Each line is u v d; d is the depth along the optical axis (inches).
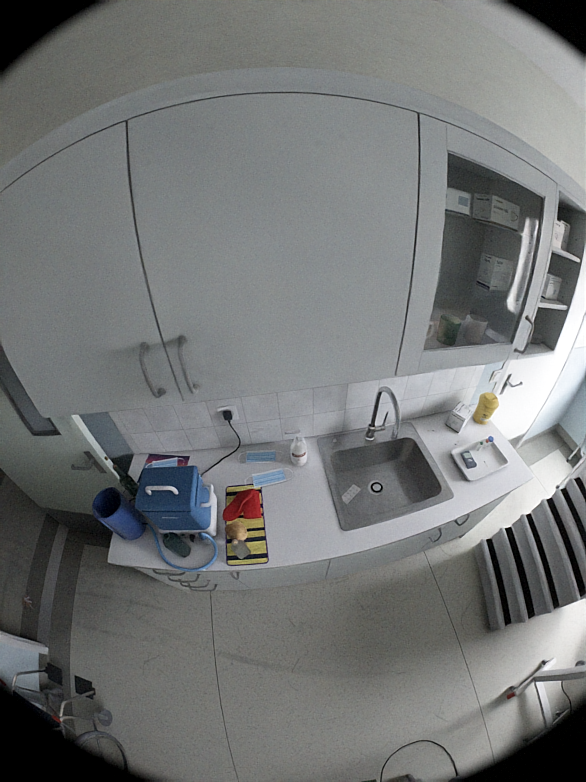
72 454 35.14
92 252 13.99
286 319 20.75
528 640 24.28
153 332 19.14
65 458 35.50
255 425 44.81
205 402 40.08
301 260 18.08
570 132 14.30
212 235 15.80
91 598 38.90
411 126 12.08
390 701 23.18
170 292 17.58
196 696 23.87
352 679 29.98
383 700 23.79
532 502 59.84
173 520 28.10
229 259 17.10
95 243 13.68
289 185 14.58
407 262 19.22
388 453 49.09
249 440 46.85
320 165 13.92
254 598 48.78
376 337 23.17
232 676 30.42
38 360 17.40
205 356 21.40
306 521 34.87
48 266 13.15
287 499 38.07
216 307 19.08
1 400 25.05
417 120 11.70
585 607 21.49
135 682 22.39
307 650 37.35
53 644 20.41
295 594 49.95
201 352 21.10
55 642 21.39
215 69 13.10
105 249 14.22
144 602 43.10
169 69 11.49
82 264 14.23
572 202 15.50
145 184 12.34
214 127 11.00
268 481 40.74
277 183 14.38
